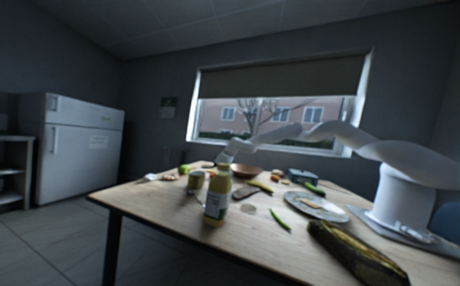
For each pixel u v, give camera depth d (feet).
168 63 4.817
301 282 0.607
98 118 3.896
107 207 1.087
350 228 1.076
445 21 2.511
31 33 3.459
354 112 3.173
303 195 1.669
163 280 1.817
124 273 1.862
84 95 4.696
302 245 0.835
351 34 2.998
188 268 2.019
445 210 1.720
